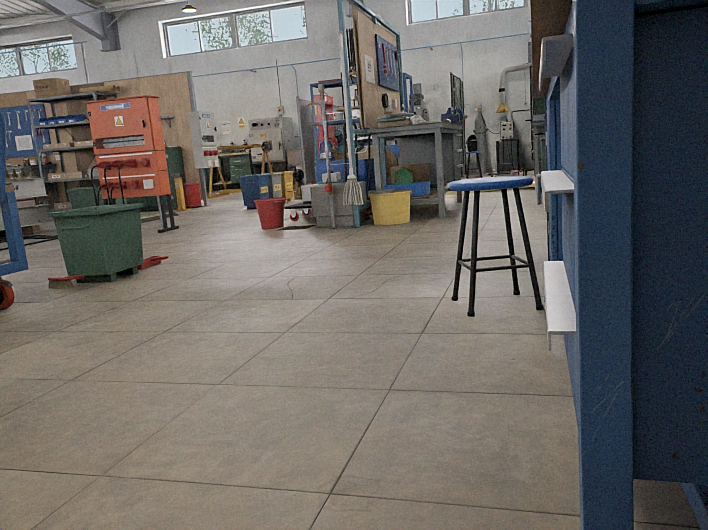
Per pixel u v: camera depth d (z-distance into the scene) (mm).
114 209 3506
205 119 9250
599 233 608
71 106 9846
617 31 570
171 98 9344
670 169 627
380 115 5977
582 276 620
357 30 5313
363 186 5601
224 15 14077
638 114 625
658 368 667
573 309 787
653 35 609
